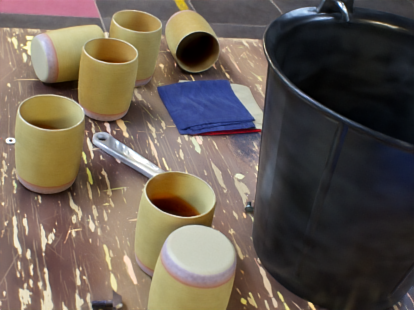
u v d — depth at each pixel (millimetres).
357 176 629
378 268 705
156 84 1102
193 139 992
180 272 633
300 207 696
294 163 676
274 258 771
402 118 859
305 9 784
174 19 1162
